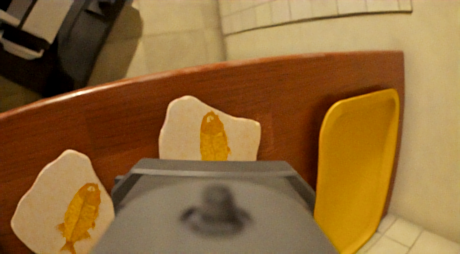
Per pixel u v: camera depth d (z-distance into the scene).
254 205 0.058
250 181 0.125
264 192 0.070
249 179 0.128
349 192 0.406
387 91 0.385
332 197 0.379
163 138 0.221
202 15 1.132
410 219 0.505
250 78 0.263
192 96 0.236
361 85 0.369
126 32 0.982
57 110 0.177
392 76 0.430
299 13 0.728
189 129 0.231
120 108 0.206
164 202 0.060
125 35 0.983
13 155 0.159
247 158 0.269
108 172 0.209
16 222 0.156
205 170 0.133
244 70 0.258
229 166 0.142
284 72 0.284
